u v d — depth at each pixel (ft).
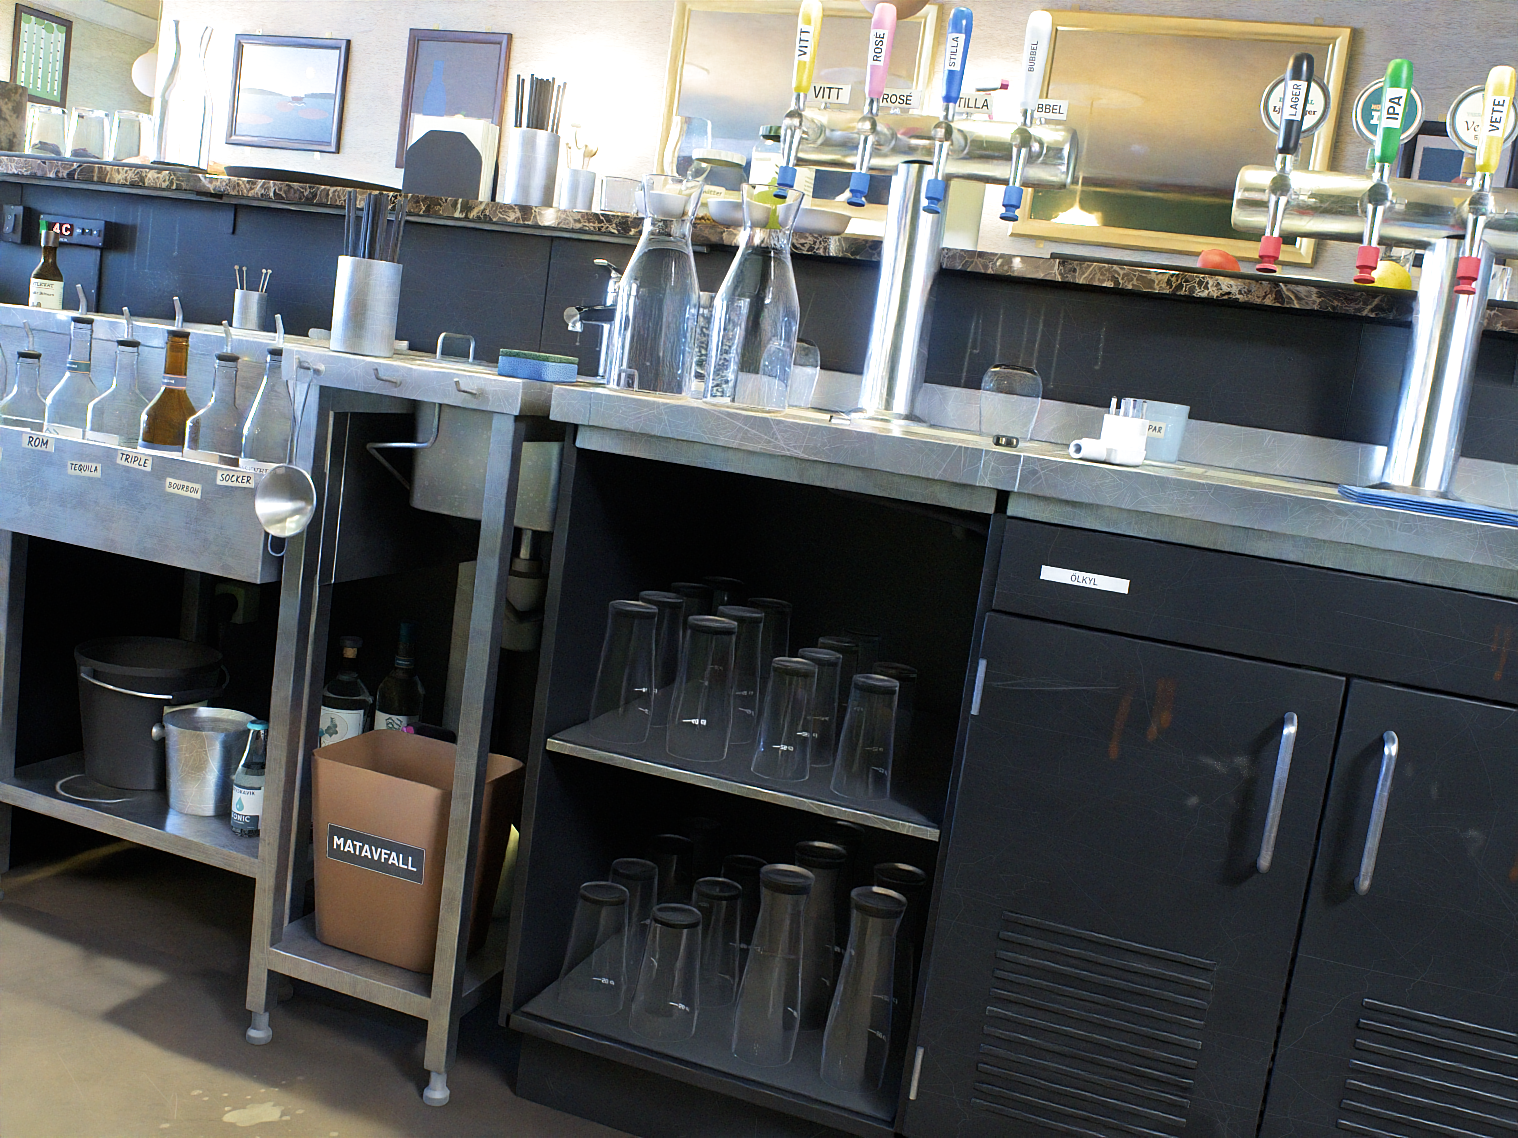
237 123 21.757
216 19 21.779
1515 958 4.576
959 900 5.185
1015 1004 5.147
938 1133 5.284
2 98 8.645
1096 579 4.929
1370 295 6.065
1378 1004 4.717
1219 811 4.854
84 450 6.257
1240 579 4.771
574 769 6.106
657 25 19.395
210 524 6.058
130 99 32.867
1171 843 4.916
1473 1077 4.646
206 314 8.442
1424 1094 4.702
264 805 6.164
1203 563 4.807
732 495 7.362
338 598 8.290
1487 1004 4.615
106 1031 6.221
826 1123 5.495
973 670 5.160
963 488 5.118
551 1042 6.084
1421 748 4.623
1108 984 5.015
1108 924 5.011
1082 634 4.961
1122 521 4.942
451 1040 5.989
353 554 6.609
